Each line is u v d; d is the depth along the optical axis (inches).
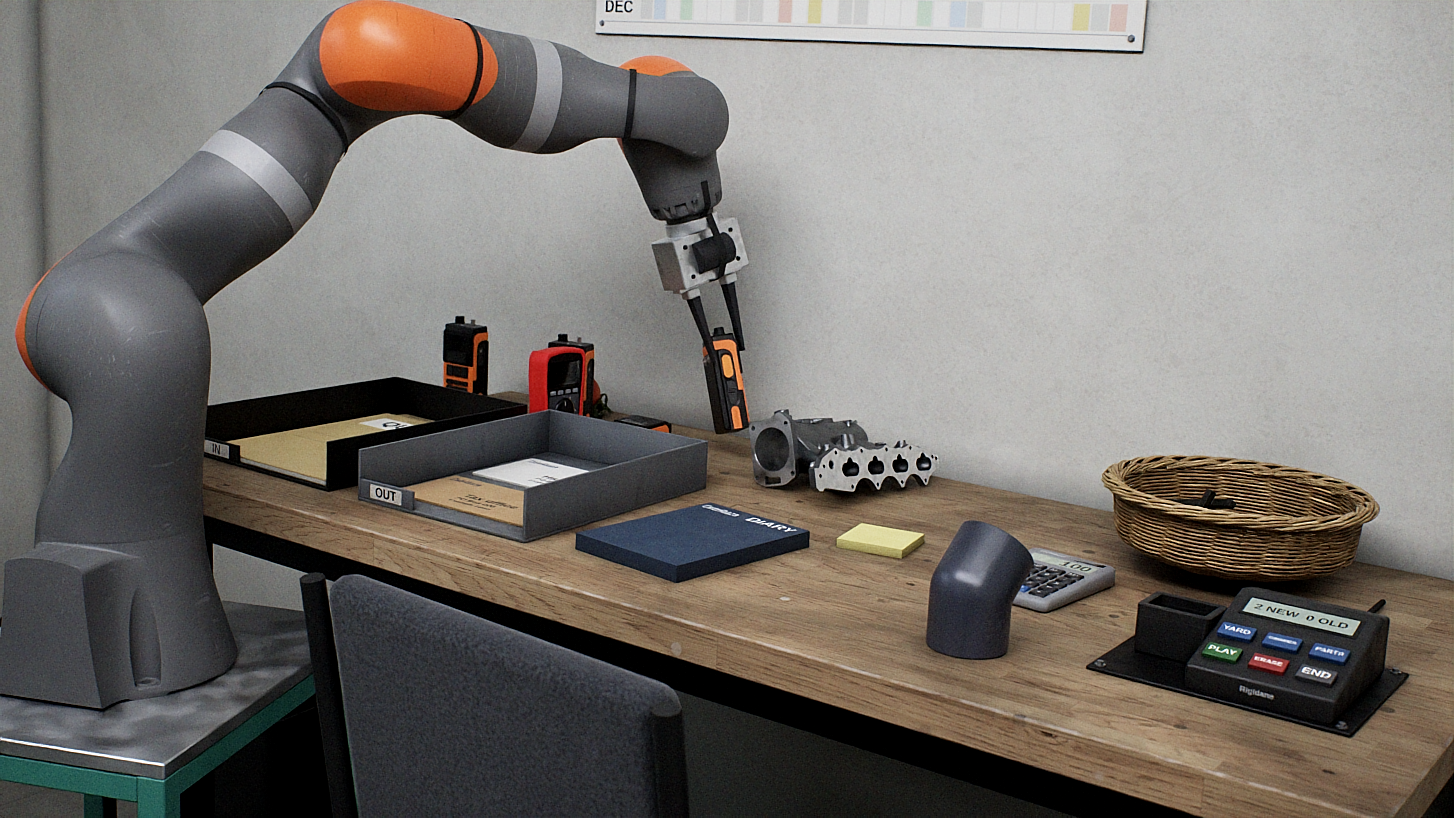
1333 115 72.76
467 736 51.84
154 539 68.24
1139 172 78.24
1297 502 75.69
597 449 84.51
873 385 88.21
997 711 54.11
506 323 103.34
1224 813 49.93
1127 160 78.51
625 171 96.37
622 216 96.90
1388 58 71.15
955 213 84.16
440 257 106.05
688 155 80.92
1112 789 52.02
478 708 51.06
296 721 96.54
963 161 83.56
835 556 70.56
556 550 69.46
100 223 127.07
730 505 78.05
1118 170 78.83
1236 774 49.87
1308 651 56.35
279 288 115.65
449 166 104.64
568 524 72.48
